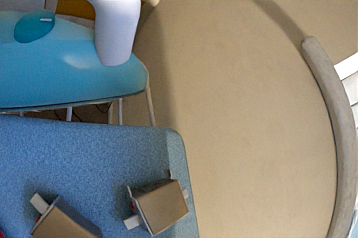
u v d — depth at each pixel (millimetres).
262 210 122
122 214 92
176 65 311
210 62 229
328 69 60
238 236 133
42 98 73
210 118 221
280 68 131
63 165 76
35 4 164
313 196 71
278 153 127
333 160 62
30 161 52
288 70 122
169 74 331
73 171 80
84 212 70
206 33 240
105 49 79
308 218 62
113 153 113
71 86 88
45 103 81
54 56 58
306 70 100
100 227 71
